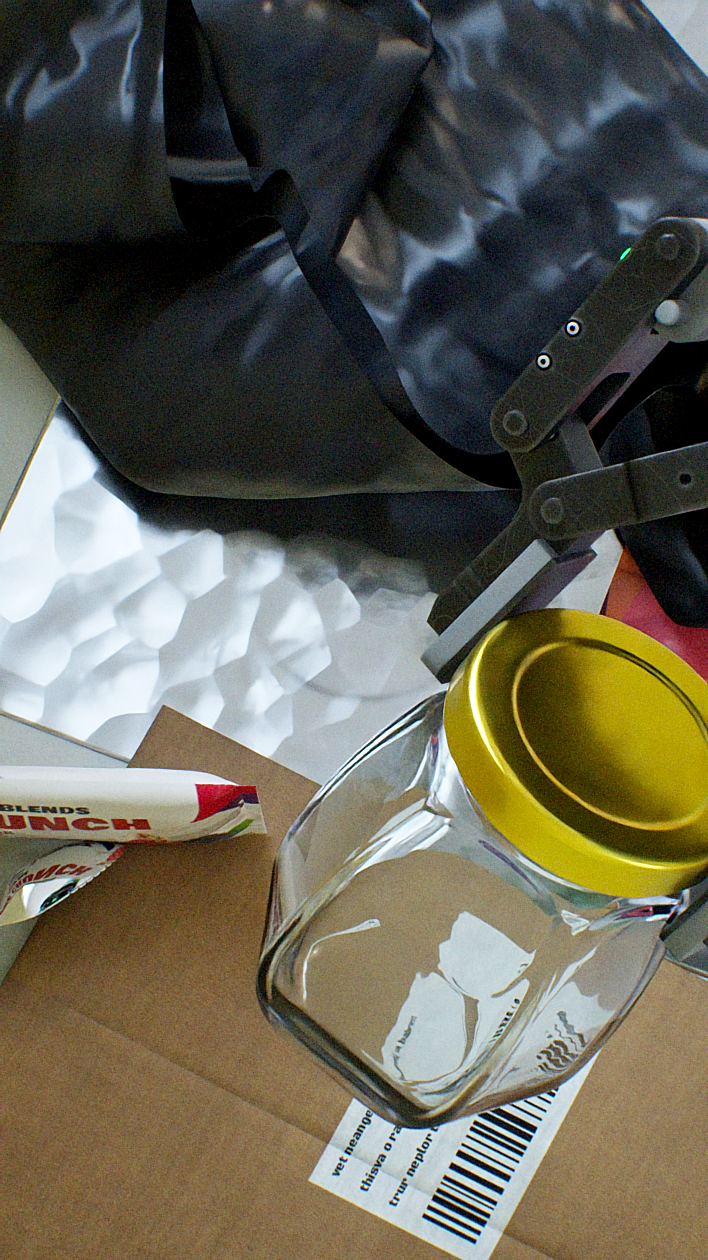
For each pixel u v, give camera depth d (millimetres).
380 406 757
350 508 819
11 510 817
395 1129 761
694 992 773
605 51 860
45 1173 756
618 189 832
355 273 838
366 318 778
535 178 848
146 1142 759
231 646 806
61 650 805
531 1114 762
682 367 774
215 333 792
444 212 845
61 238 782
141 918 778
